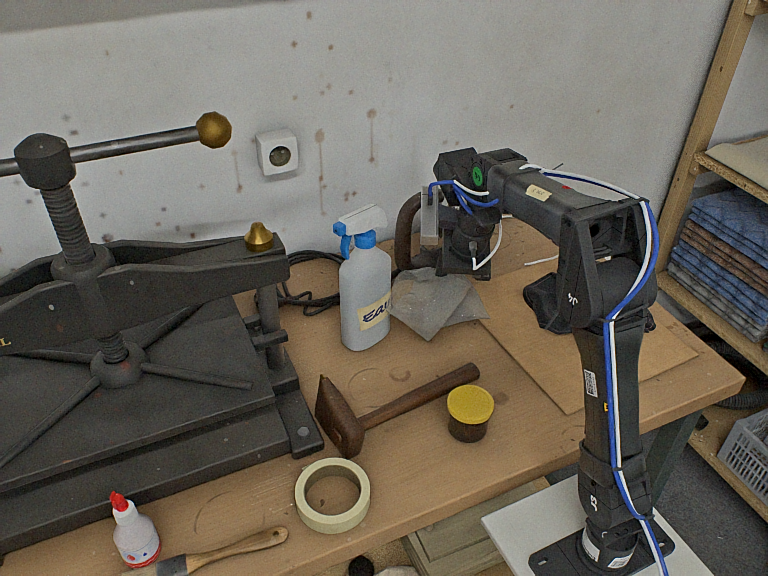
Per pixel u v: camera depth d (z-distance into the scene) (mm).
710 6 1388
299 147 1170
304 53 1070
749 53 1528
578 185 1549
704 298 1712
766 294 1538
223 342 930
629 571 815
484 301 1207
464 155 946
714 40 1454
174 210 1139
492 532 864
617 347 688
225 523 859
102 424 814
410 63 1165
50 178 673
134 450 887
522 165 813
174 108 1034
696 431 1867
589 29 1289
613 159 1547
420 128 1258
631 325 687
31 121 956
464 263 999
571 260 673
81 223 741
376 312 1073
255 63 1046
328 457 941
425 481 912
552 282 1251
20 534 795
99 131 1006
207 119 726
